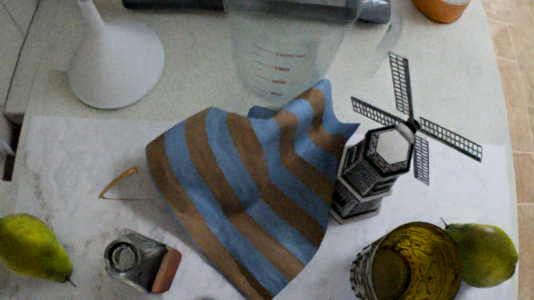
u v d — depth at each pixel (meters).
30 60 0.455
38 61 0.456
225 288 0.391
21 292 0.373
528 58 1.579
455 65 0.482
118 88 0.424
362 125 0.450
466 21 0.506
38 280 0.379
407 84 0.292
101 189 0.413
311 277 0.398
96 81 0.416
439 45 0.489
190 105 0.446
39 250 0.333
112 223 0.403
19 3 0.428
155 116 0.441
